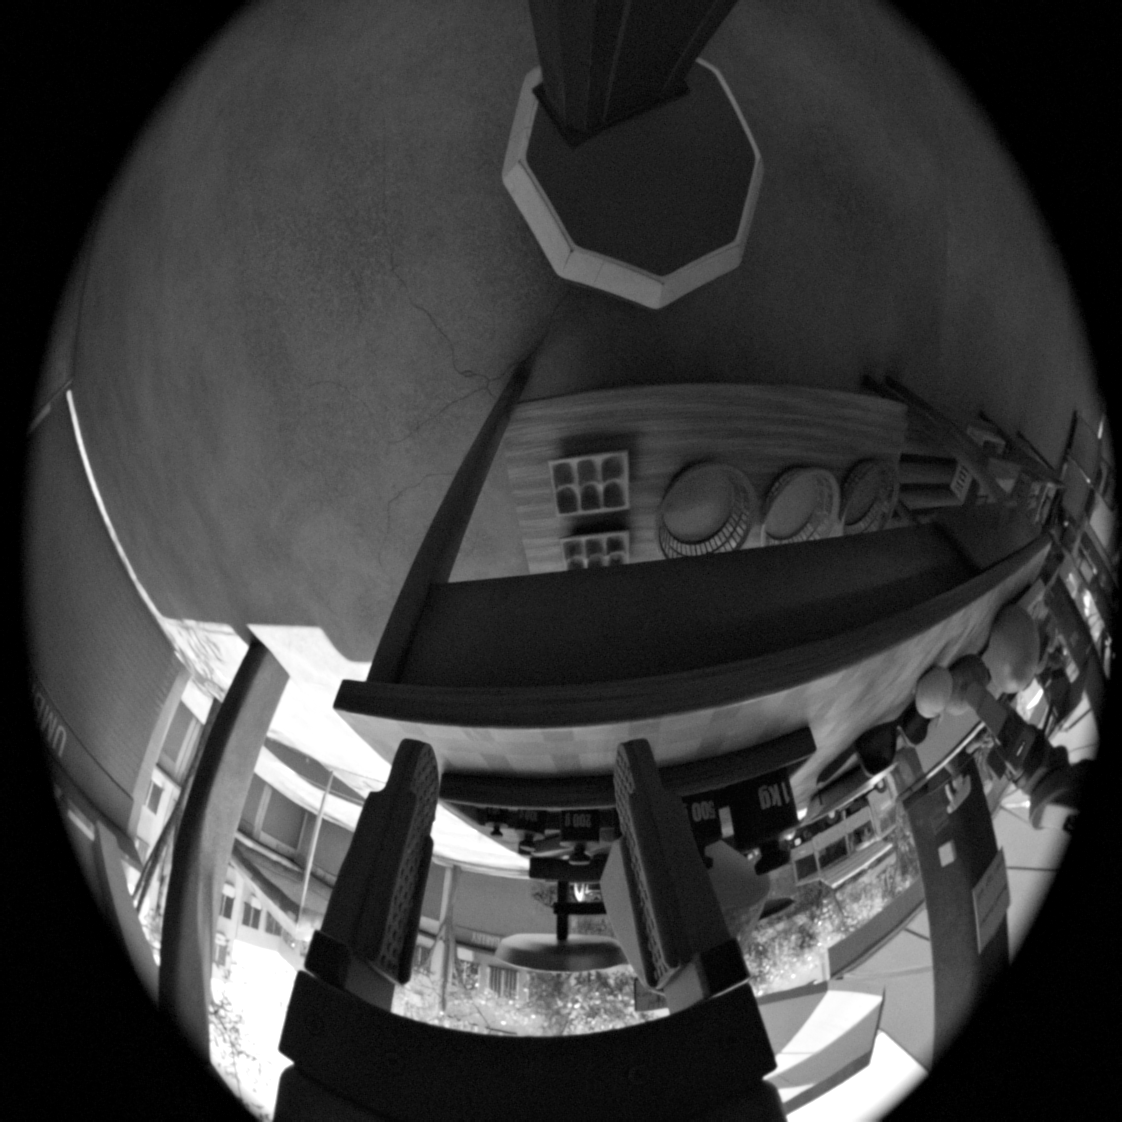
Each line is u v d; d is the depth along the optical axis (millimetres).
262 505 985
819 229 481
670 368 766
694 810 189
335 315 646
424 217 543
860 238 448
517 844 425
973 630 153
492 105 392
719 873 179
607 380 793
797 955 5065
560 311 698
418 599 266
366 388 779
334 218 488
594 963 253
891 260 441
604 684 175
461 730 170
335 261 559
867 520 733
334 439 858
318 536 1079
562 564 846
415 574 291
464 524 379
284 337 644
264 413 769
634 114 285
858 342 628
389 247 572
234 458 846
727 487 705
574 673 206
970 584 135
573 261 459
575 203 388
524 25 251
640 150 327
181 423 688
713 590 234
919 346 554
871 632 153
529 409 626
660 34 111
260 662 1547
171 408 627
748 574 238
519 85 365
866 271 498
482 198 534
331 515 1023
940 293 404
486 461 475
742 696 154
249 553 1141
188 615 1649
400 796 78
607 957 265
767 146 390
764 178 446
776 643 191
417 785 86
